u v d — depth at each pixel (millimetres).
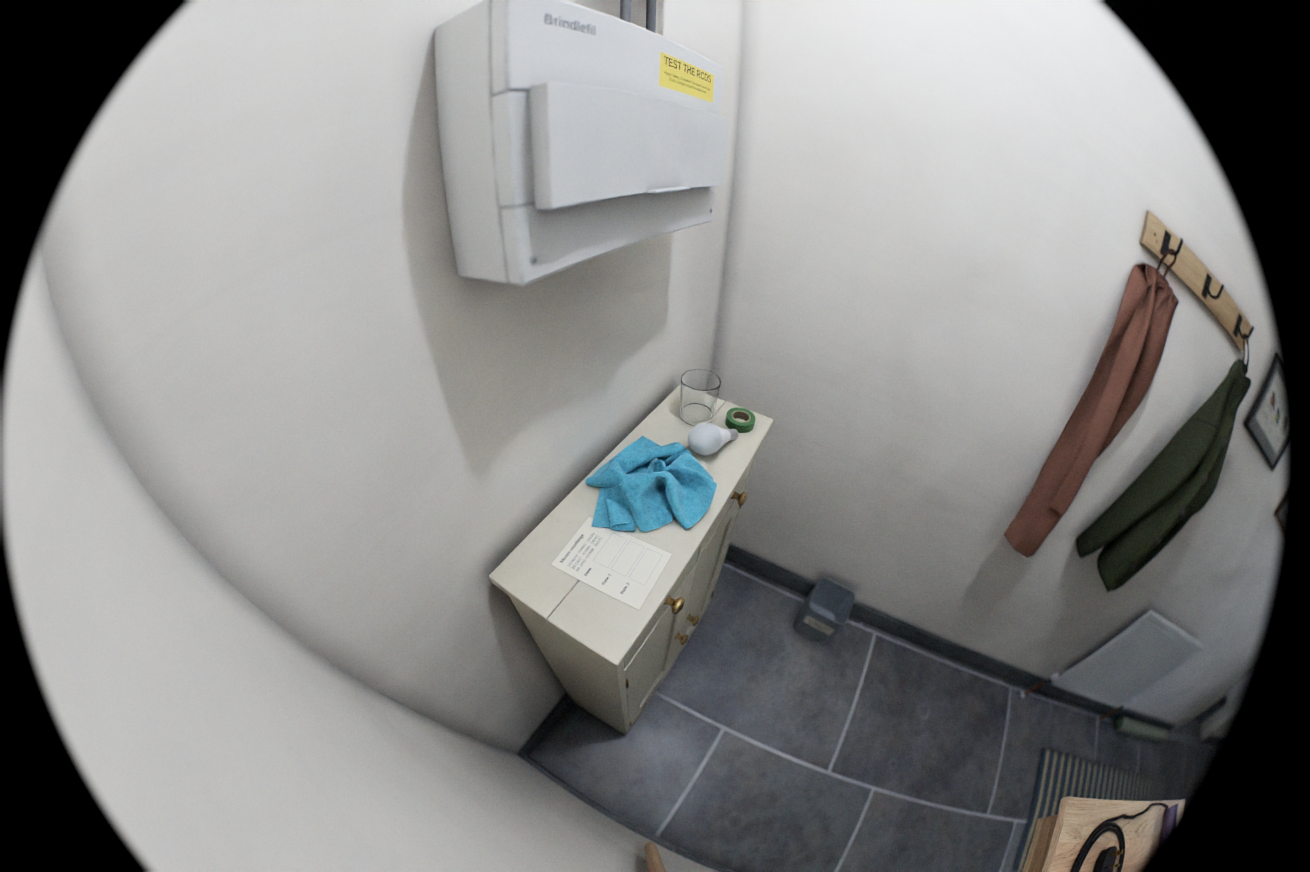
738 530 1503
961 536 950
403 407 349
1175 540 388
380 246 257
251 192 136
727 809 914
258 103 98
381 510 363
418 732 404
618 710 804
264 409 217
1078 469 535
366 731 257
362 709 301
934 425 844
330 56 118
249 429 209
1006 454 746
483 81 191
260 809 61
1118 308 374
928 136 475
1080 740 707
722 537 1010
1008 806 657
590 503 658
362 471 328
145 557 94
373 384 309
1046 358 566
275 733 123
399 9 128
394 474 366
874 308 781
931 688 1137
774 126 639
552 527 620
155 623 76
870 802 860
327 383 265
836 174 643
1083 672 735
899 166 554
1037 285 503
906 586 1181
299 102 125
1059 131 269
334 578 325
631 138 294
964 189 499
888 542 1130
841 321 848
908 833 732
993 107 341
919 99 431
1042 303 514
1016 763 784
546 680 949
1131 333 353
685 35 400
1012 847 505
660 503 646
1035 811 572
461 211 286
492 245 293
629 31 232
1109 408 442
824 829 819
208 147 85
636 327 685
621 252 555
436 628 501
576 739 1093
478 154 239
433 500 429
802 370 986
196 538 175
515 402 496
